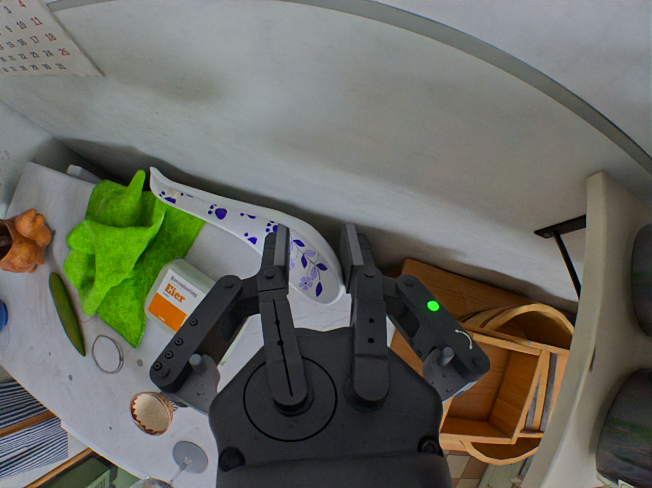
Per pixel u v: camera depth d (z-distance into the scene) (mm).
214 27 164
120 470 998
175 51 196
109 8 142
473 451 451
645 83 81
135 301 424
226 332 125
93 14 147
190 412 408
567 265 251
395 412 85
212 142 378
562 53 102
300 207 580
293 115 262
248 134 327
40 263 421
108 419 392
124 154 562
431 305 120
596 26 75
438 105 187
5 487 371
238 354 430
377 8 124
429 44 138
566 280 450
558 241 275
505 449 488
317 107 239
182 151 447
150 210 452
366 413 85
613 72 91
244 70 209
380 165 309
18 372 384
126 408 400
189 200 166
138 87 264
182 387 91
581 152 160
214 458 396
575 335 157
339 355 102
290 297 450
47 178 461
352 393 87
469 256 531
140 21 159
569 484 120
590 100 118
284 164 388
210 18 155
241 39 173
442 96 177
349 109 228
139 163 606
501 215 317
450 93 171
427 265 702
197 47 188
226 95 253
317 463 54
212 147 396
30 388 382
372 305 113
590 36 82
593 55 91
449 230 432
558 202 236
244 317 132
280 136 311
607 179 160
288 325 103
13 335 398
